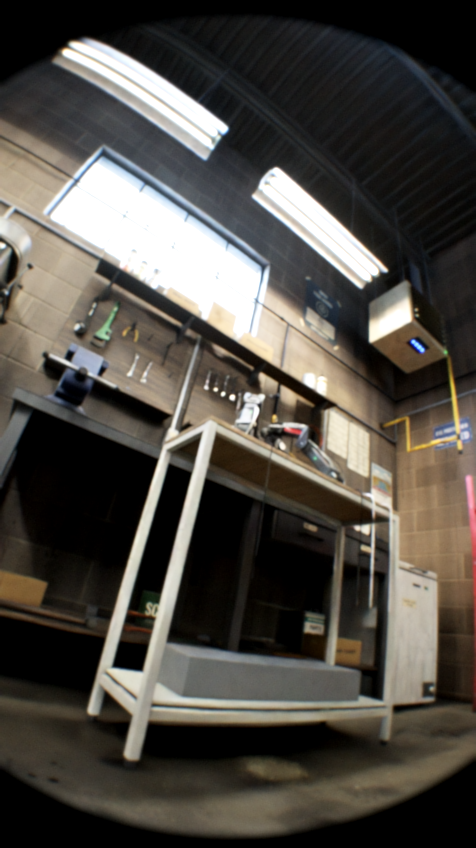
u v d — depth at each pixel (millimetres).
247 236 3233
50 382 1855
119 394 1985
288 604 2299
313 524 1761
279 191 2549
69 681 1226
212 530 2147
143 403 2024
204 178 3146
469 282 3620
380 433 3482
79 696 1087
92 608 1473
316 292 3610
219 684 907
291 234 3693
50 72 2477
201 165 3189
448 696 2250
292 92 3014
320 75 2854
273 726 1214
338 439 3099
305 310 3397
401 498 3318
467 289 3610
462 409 3156
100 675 948
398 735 1262
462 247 3881
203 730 1039
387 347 3208
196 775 709
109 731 860
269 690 986
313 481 1281
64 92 2499
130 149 2717
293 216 2685
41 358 1863
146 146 2838
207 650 1082
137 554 1117
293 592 2350
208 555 2084
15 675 1101
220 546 2145
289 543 1654
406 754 1015
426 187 3523
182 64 2948
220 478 1520
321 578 2406
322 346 3382
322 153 3457
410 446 3472
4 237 1355
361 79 2804
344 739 1158
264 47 2692
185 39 2676
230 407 2484
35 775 515
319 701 1082
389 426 3661
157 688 876
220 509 1841
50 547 1632
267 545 1797
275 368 2633
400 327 2972
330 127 3258
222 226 3074
